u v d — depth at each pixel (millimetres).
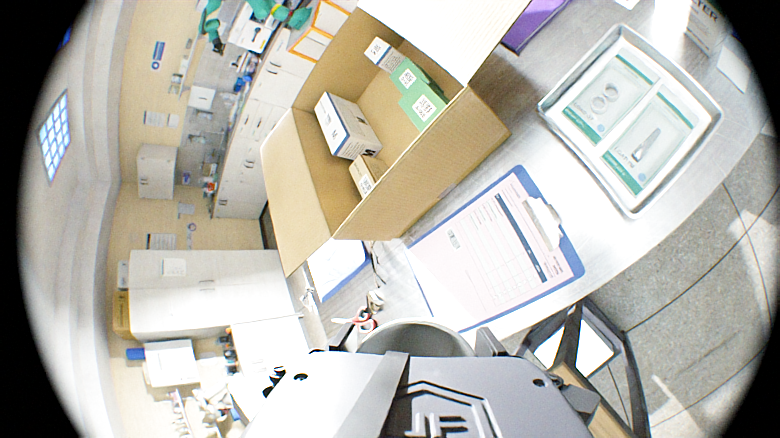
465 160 426
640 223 279
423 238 556
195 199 3036
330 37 1473
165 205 2605
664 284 723
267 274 2759
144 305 1510
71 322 728
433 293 532
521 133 418
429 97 417
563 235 366
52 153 583
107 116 1210
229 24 1656
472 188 485
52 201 678
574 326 531
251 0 1069
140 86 1509
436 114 407
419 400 64
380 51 535
